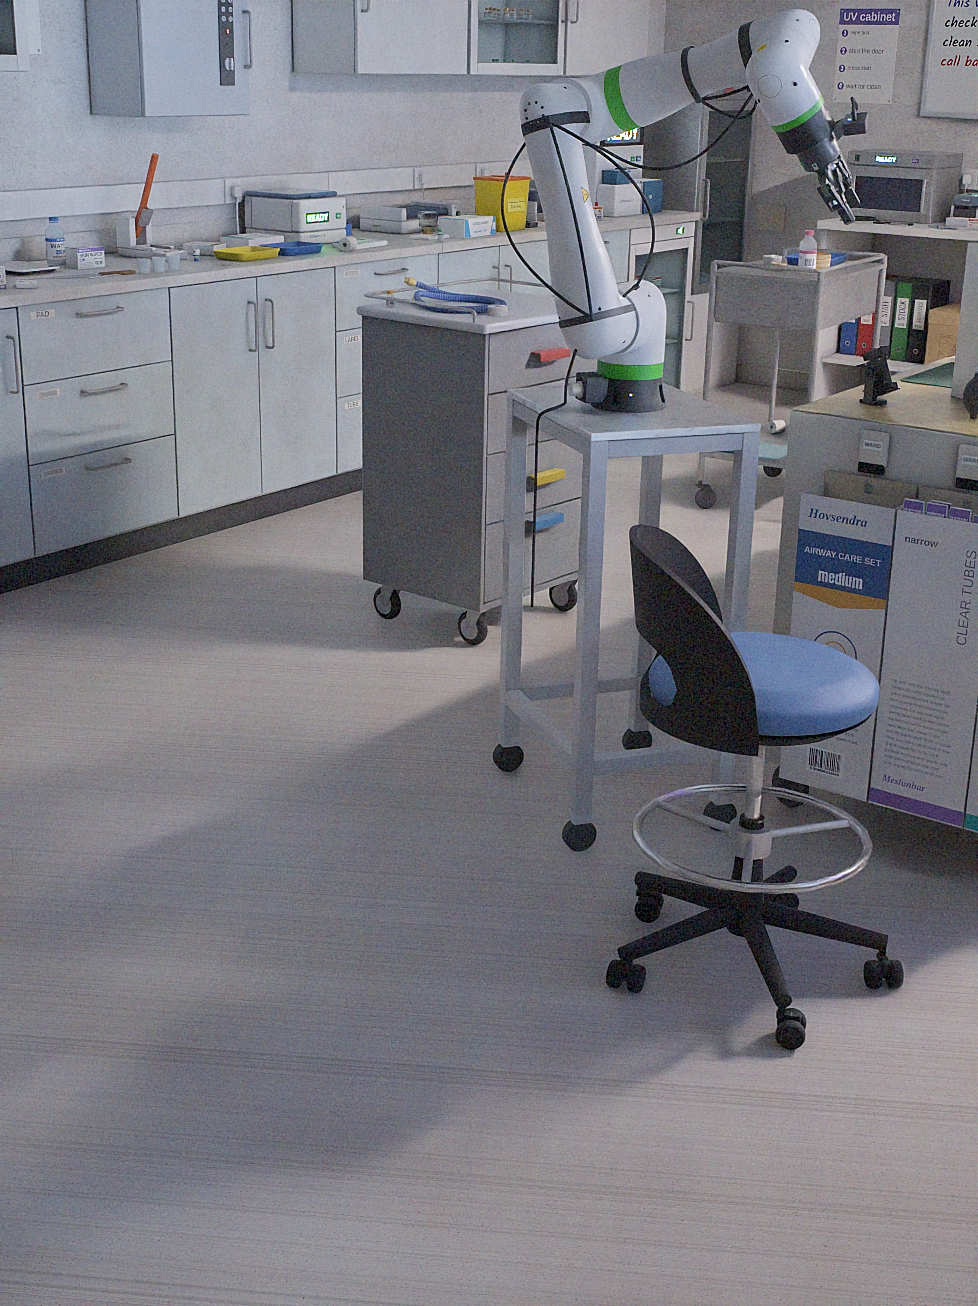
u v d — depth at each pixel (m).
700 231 8.024
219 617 4.920
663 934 2.971
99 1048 2.784
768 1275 2.295
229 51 5.731
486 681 4.459
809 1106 2.669
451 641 4.758
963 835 3.622
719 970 3.063
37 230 5.575
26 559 5.090
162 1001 2.926
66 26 5.498
